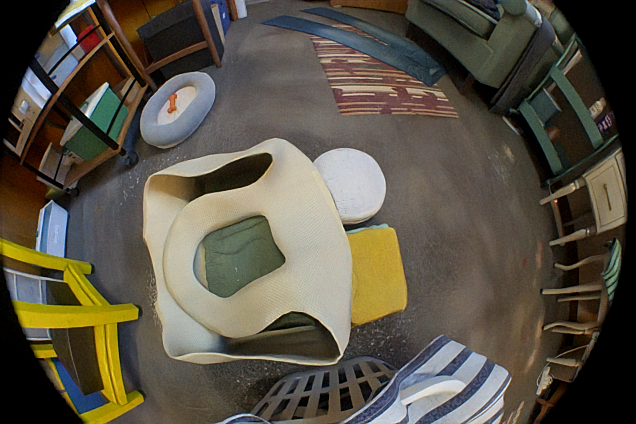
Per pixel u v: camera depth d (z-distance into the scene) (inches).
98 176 20.00
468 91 25.92
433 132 21.50
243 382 12.59
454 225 17.55
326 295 7.85
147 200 9.98
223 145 20.58
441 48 32.21
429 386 4.97
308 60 26.14
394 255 14.66
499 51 12.26
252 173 13.31
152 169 19.86
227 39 31.03
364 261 14.68
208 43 20.84
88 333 6.69
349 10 38.06
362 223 17.73
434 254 16.65
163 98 21.24
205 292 9.74
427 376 6.65
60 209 14.57
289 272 8.08
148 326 13.68
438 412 4.15
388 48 28.34
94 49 6.65
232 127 21.43
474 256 16.36
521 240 16.56
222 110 22.51
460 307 14.67
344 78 24.22
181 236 10.59
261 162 16.03
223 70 26.01
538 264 15.06
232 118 21.93
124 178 19.60
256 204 11.24
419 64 26.81
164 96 21.27
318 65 25.59
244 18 36.48
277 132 21.01
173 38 18.24
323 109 22.18
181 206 11.48
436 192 18.76
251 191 10.81
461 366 5.86
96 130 11.49
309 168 12.56
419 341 13.87
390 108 22.34
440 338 8.24
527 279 14.61
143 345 12.69
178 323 8.52
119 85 17.00
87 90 13.46
